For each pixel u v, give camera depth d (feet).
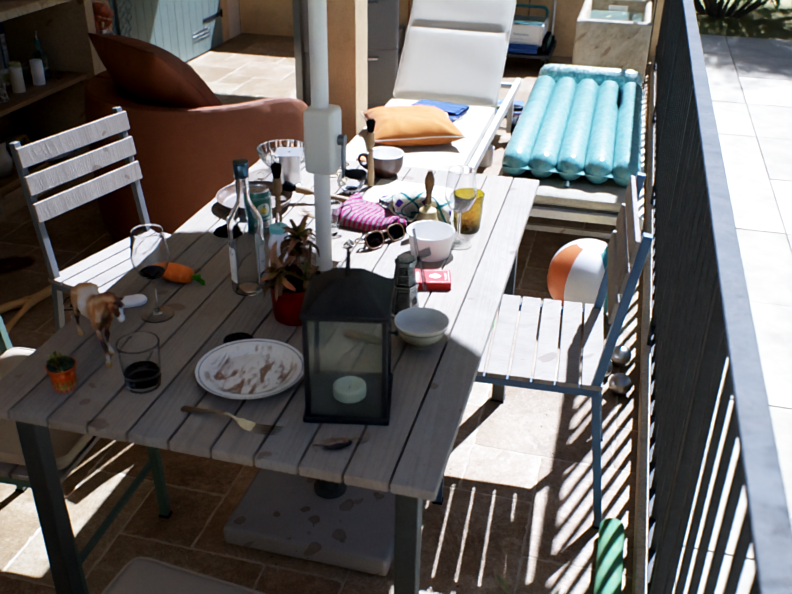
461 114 14.325
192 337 5.802
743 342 4.198
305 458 4.725
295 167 8.035
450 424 5.005
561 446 8.708
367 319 4.655
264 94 19.527
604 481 8.254
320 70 5.984
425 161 12.429
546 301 8.228
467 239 7.202
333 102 14.213
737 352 4.118
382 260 6.842
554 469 8.397
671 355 7.632
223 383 5.296
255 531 7.340
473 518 7.798
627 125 12.813
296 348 5.698
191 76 11.499
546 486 8.182
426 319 5.831
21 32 15.078
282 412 5.121
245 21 24.785
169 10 20.716
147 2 19.731
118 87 12.535
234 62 22.007
